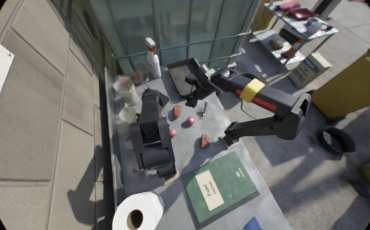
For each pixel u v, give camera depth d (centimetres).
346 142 167.2
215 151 70.9
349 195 142.3
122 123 77.1
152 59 80.3
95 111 70.2
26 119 33.7
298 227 128.0
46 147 36.8
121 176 61.8
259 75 222.9
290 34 264.8
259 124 47.0
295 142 168.1
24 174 30.0
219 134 75.5
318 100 184.4
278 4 215.1
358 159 160.6
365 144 169.9
